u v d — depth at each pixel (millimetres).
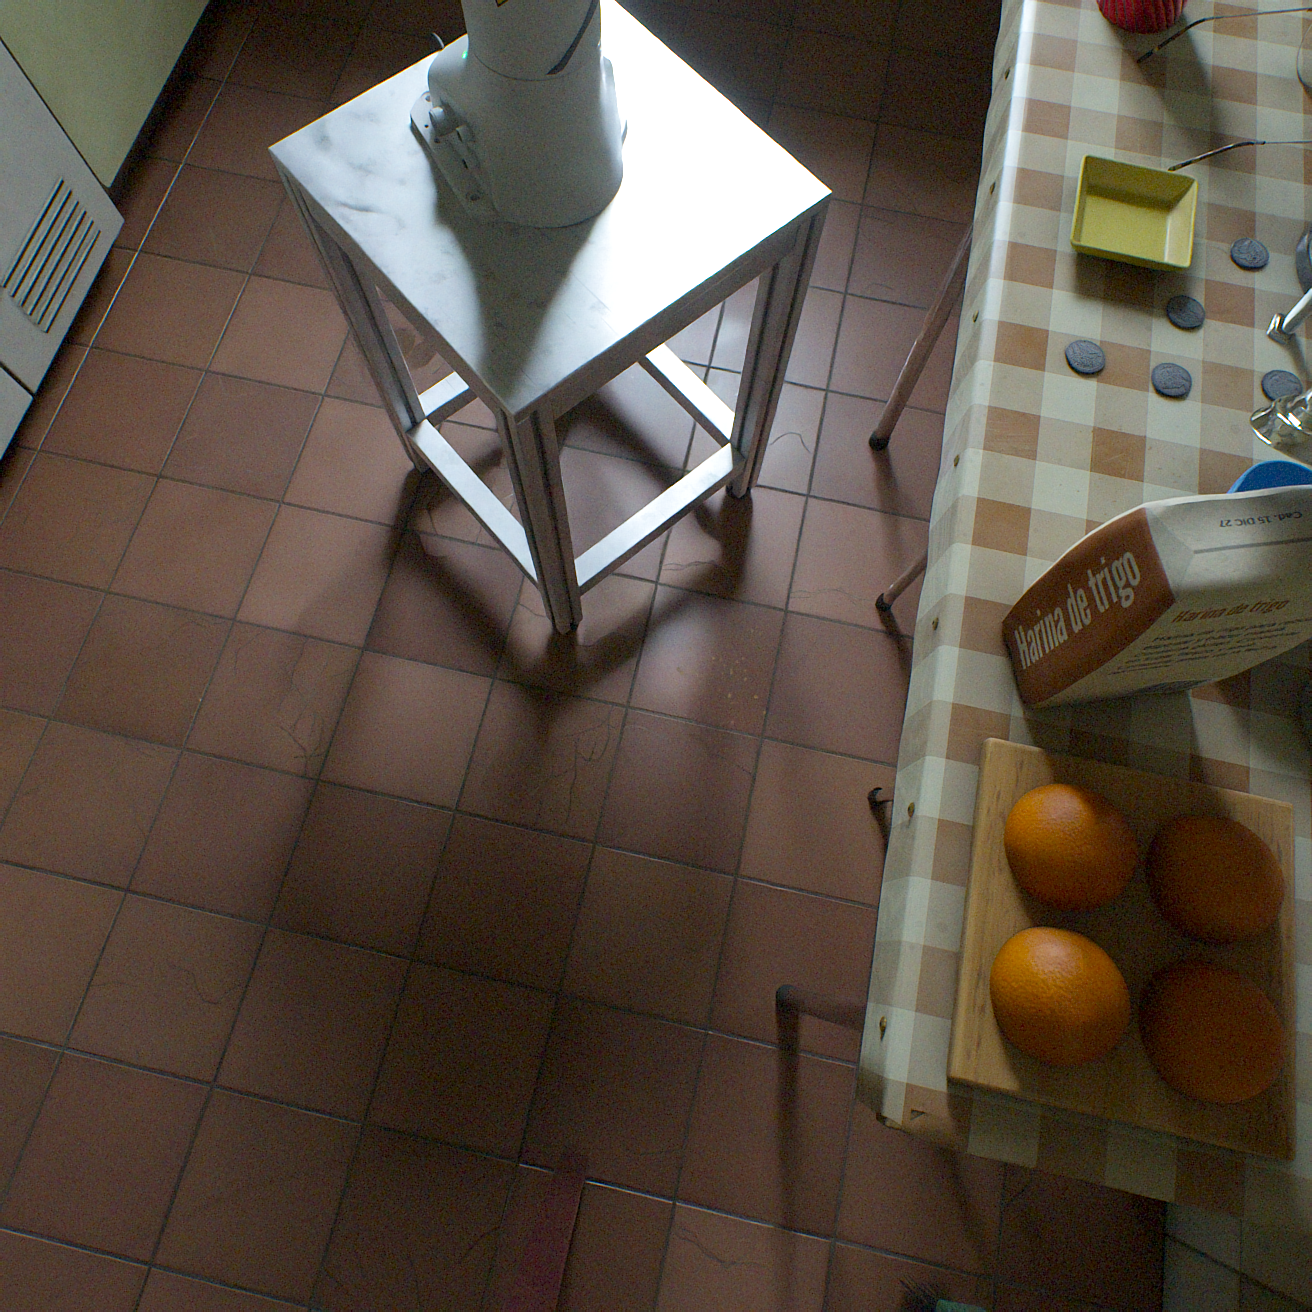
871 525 1441
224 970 1210
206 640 1356
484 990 1209
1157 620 419
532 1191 1136
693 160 897
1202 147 709
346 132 898
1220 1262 1030
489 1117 1161
